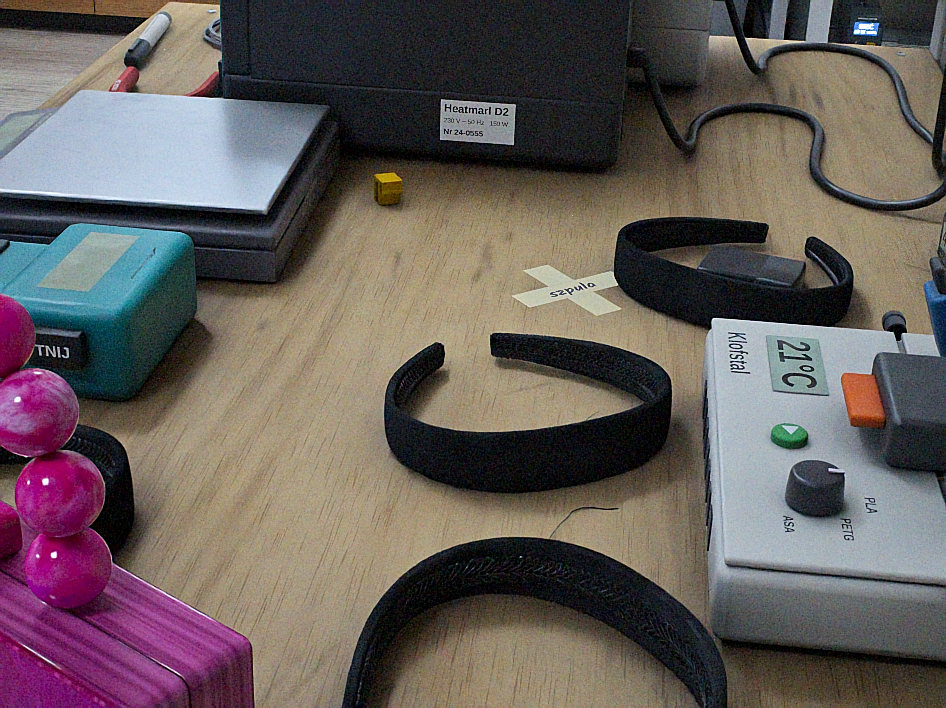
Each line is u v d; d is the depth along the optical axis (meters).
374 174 1.013
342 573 0.603
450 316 0.819
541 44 0.983
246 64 1.014
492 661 0.556
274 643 0.561
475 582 0.585
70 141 0.918
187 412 0.715
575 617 0.582
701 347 0.795
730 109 1.154
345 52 1.002
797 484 0.572
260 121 0.963
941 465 0.600
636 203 0.980
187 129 0.945
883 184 1.027
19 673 0.366
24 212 0.845
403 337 0.794
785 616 0.553
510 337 0.766
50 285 0.718
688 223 0.905
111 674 0.355
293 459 0.680
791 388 0.665
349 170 1.018
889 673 0.557
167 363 0.759
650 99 1.184
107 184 0.855
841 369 0.684
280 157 0.904
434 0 0.979
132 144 0.916
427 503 0.651
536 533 0.633
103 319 0.699
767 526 0.566
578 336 0.802
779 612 0.552
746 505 0.579
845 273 0.838
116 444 0.636
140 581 0.388
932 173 1.050
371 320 0.811
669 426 0.718
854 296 0.860
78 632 0.369
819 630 0.554
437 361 0.752
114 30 4.664
